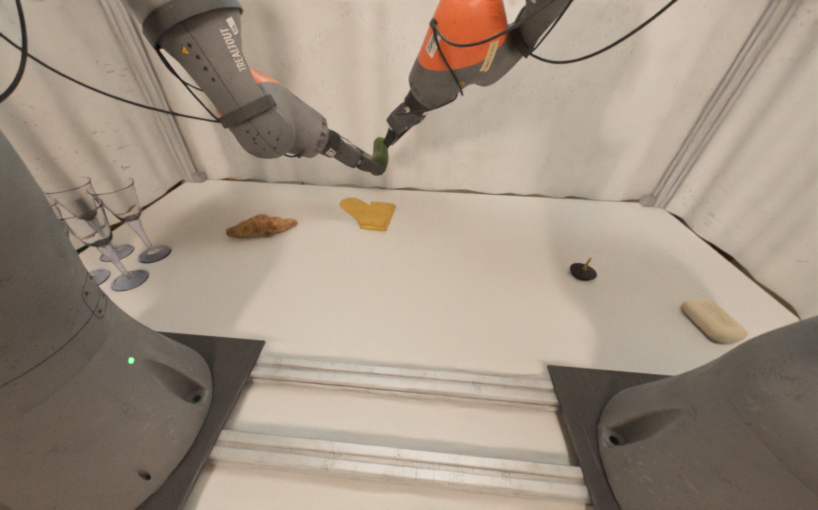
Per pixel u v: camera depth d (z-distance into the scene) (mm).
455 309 569
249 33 744
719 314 530
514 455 380
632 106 767
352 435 395
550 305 581
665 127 792
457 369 472
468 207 877
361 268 657
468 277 640
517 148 863
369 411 420
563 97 774
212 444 353
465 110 816
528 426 407
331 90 811
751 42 652
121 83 769
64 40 640
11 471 236
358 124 853
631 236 771
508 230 785
